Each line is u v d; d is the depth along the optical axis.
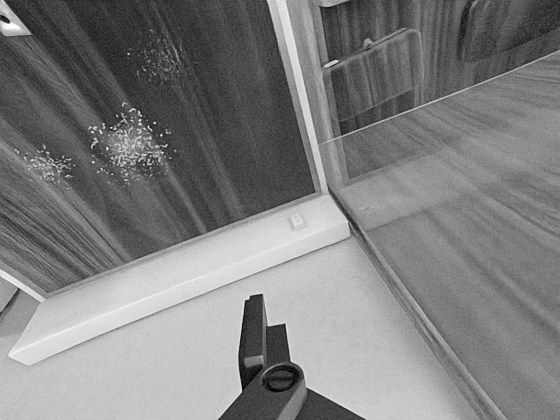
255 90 0.423
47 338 0.471
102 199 0.456
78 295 0.520
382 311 0.411
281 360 0.096
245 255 0.487
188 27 0.369
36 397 0.462
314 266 0.494
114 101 0.392
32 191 0.430
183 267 0.503
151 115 0.410
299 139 0.476
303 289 0.467
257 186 0.503
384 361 0.366
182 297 0.491
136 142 0.424
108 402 0.422
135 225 0.491
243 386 0.089
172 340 0.462
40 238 0.468
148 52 0.373
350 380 0.361
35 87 0.370
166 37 0.369
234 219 0.528
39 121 0.388
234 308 0.475
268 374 0.085
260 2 0.372
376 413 0.333
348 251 0.499
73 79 0.372
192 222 0.512
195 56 0.386
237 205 0.514
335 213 0.505
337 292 0.449
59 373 0.477
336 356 0.384
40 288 0.513
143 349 0.464
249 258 0.481
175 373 0.423
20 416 0.451
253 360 0.087
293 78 0.425
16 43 0.350
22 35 0.348
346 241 0.516
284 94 0.435
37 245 0.473
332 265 0.487
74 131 0.401
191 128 0.430
